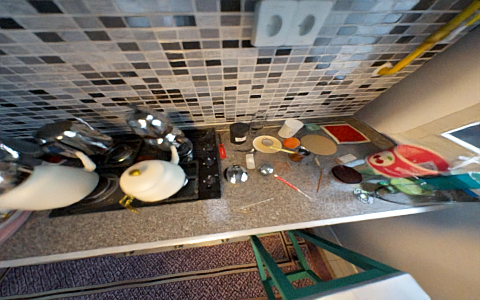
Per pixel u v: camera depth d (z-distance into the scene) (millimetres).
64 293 798
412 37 355
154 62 345
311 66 405
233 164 529
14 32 263
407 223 545
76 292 801
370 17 302
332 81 471
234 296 784
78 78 364
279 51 353
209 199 396
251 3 260
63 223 384
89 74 357
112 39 290
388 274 306
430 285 505
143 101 466
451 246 442
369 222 696
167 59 342
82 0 234
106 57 322
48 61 317
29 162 545
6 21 248
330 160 540
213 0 250
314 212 400
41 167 313
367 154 561
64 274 857
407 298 270
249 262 891
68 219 391
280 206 413
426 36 356
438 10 303
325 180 476
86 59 322
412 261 547
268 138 623
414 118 482
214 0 251
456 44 380
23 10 237
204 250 938
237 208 410
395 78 489
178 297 783
